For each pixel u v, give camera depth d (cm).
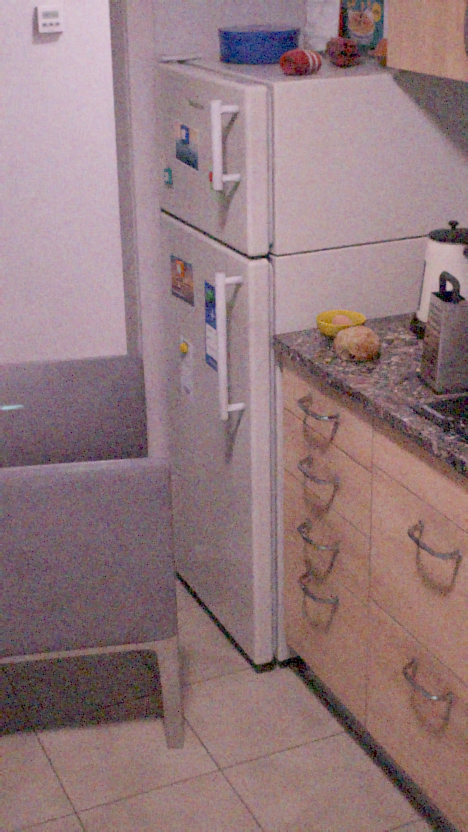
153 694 305.1
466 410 231.3
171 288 316.8
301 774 275.6
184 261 305.0
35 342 449.4
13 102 417.2
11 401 306.2
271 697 302.9
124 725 293.4
